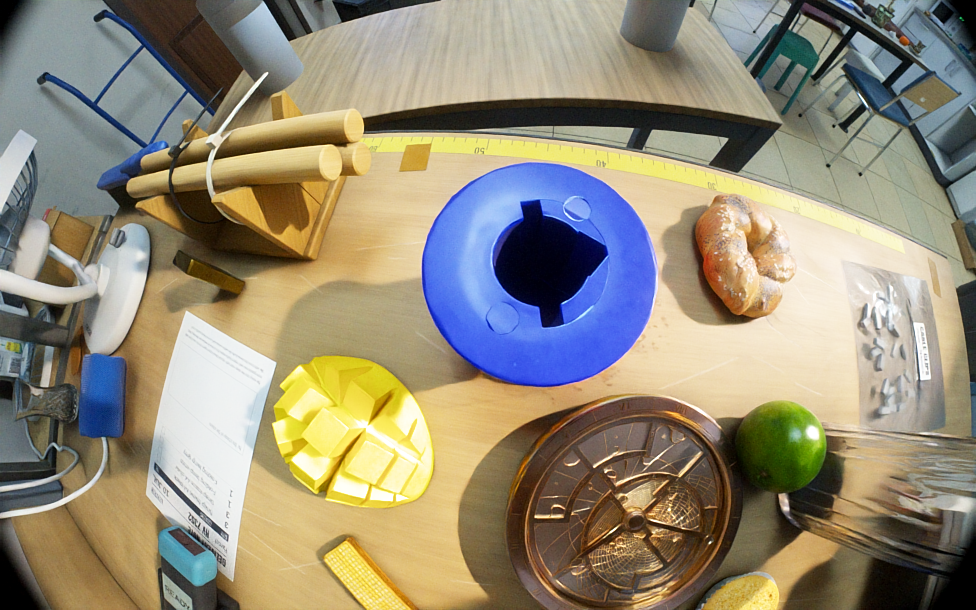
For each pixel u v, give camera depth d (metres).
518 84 0.334
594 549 0.129
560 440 0.146
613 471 0.144
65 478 0.169
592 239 0.112
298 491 0.164
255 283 0.216
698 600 0.116
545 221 0.121
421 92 0.346
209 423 0.182
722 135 0.343
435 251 0.115
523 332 0.103
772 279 0.153
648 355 0.172
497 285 0.109
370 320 0.196
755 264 0.160
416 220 0.215
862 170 1.051
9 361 0.205
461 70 0.353
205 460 0.173
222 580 0.140
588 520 0.136
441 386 0.179
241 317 0.208
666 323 0.176
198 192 0.196
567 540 0.135
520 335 0.103
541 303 0.189
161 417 0.187
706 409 0.157
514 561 0.128
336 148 0.141
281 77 0.381
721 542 0.115
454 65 0.359
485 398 0.175
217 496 0.163
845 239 0.175
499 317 0.105
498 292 0.108
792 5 0.618
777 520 0.124
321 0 1.475
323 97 0.372
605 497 0.139
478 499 0.157
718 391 0.159
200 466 0.172
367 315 0.197
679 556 0.122
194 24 0.912
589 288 0.105
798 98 1.296
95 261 0.287
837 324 0.157
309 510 0.160
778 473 0.102
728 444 0.133
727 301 0.163
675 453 0.142
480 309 0.107
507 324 0.104
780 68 1.400
